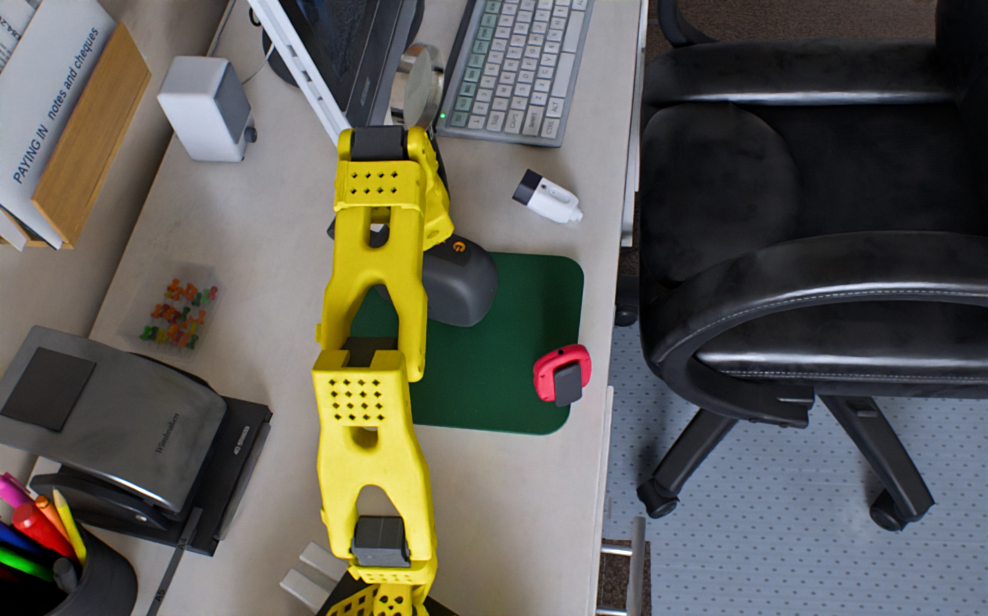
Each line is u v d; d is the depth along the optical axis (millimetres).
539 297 862
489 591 729
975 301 834
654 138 1236
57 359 736
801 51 1269
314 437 816
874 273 817
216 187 982
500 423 799
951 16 1182
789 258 853
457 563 744
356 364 534
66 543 688
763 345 1048
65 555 703
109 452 715
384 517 587
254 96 1048
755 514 1467
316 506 782
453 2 1096
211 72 929
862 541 1428
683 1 2099
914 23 1988
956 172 1162
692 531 1463
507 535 751
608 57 1022
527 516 758
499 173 951
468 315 813
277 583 751
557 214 892
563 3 1059
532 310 855
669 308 942
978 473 1464
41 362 734
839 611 1378
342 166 572
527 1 1064
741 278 871
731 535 1454
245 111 983
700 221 1148
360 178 569
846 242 841
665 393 1593
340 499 561
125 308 911
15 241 771
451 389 821
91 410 724
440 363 836
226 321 891
